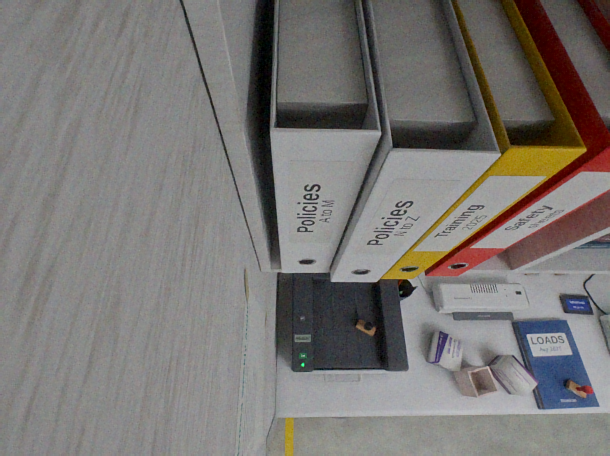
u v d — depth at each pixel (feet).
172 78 0.423
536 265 1.684
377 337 3.262
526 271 1.682
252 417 1.342
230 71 0.543
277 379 3.559
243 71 0.666
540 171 0.741
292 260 1.428
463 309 3.792
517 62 0.820
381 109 0.715
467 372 3.372
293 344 3.066
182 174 0.465
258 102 0.961
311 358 3.014
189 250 0.501
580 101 0.759
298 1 0.890
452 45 0.838
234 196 0.887
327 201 0.929
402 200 0.829
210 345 0.638
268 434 2.311
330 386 3.553
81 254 0.243
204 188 0.583
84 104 0.245
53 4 0.212
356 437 5.825
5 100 0.178
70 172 0.230
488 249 1.270
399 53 0.815
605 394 3.642
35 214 0.199
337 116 0.774
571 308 4.005
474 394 3.318
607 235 1.615
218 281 0.703
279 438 5.766
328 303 3.388
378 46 0.823
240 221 0.996
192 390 0.524
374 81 0.783
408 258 1.315
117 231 0.293
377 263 1.323
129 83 0.312
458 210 0.917
